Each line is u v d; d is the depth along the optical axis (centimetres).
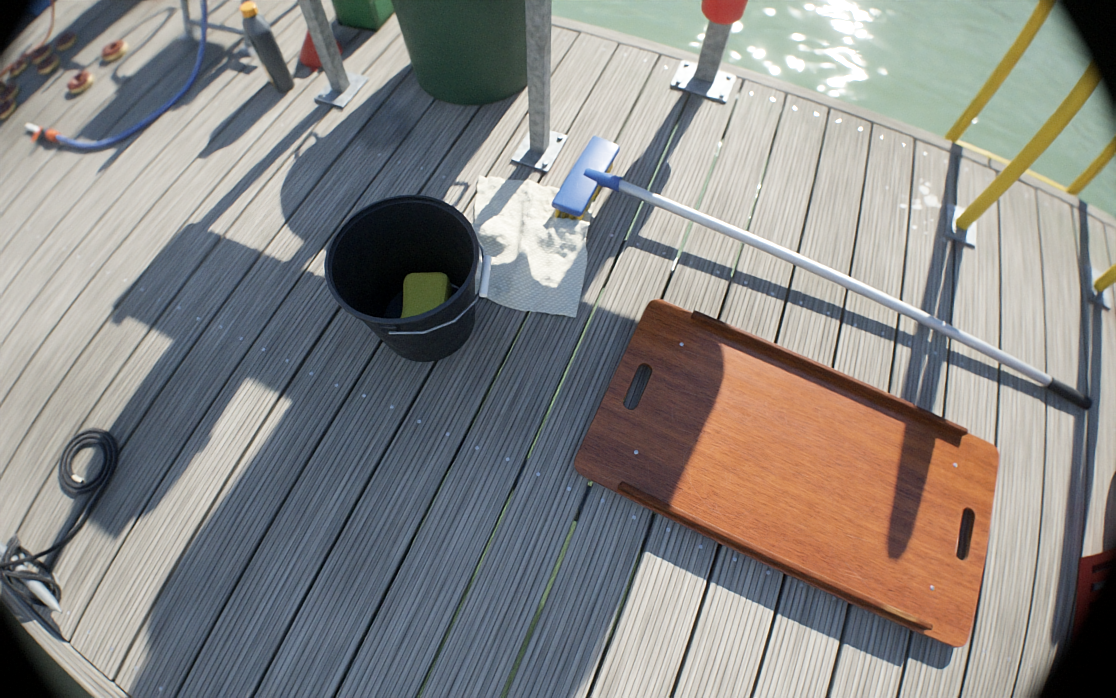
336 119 137.4
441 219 97.6
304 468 98.2
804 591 87.5
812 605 86.4
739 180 128.0
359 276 99.6
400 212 97.3
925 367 106.0
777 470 93.5
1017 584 86.2
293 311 111.5
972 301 113.3
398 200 95.5
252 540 90.9
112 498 93.4
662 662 82.9
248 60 149.9
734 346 104.3
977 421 100.6
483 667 82.6
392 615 86.0
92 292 113.9
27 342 108.0
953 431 95.5
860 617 85.2
